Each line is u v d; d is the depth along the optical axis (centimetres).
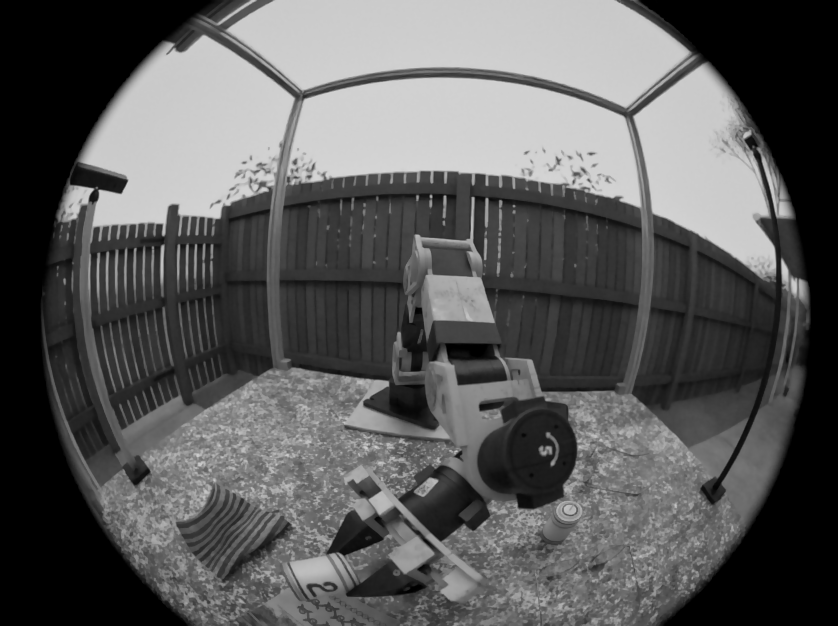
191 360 181.3
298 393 60.4
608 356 196.4
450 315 26.8
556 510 22.6
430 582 17.9
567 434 14.1
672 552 9.5
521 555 20.8
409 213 196.4
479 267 31.5
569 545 20.4
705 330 169.5
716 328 164.9
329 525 25.1
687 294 165.5
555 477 12.4
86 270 8.7
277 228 65.4
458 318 26.8
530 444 13.5
